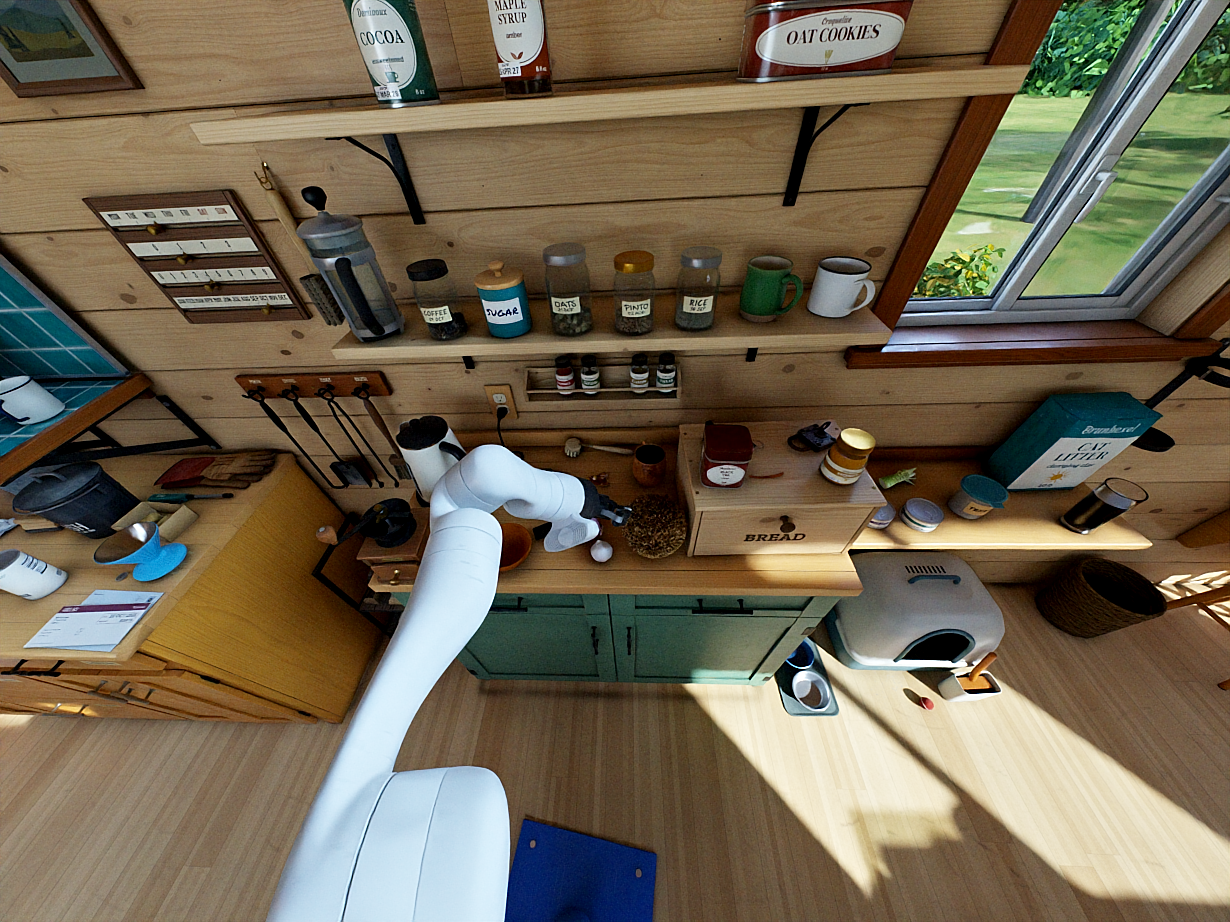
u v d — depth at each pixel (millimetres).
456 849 189
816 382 999
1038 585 1699
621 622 1020
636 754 1352
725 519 774
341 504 1456
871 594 1348
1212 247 810
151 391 1087
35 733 1493
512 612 998
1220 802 1194
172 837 1261
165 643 911
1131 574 1469
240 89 632
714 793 1269
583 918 1038
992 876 1112
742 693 1466
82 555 1001
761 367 973
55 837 1276
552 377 999
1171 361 909
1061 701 1397
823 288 705
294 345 972
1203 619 1567
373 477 1335
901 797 1239
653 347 717
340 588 1462
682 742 1369
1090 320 945
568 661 1297
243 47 597
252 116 549
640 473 991
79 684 1073
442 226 767
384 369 1015
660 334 718
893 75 454
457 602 304
